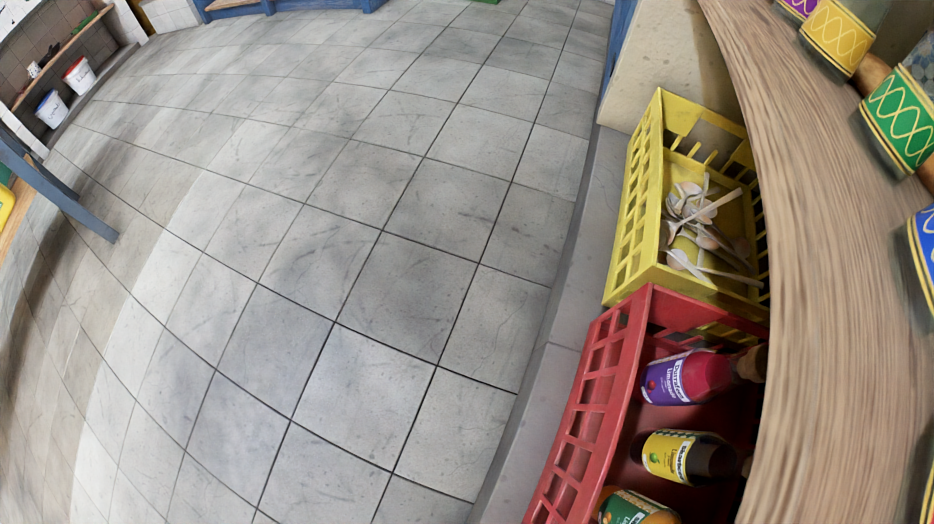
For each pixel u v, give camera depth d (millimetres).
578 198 625
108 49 1226
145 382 489
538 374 413
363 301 579
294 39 988
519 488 351
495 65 863
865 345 52
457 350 544
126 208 686
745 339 372
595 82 840
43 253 627
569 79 840
